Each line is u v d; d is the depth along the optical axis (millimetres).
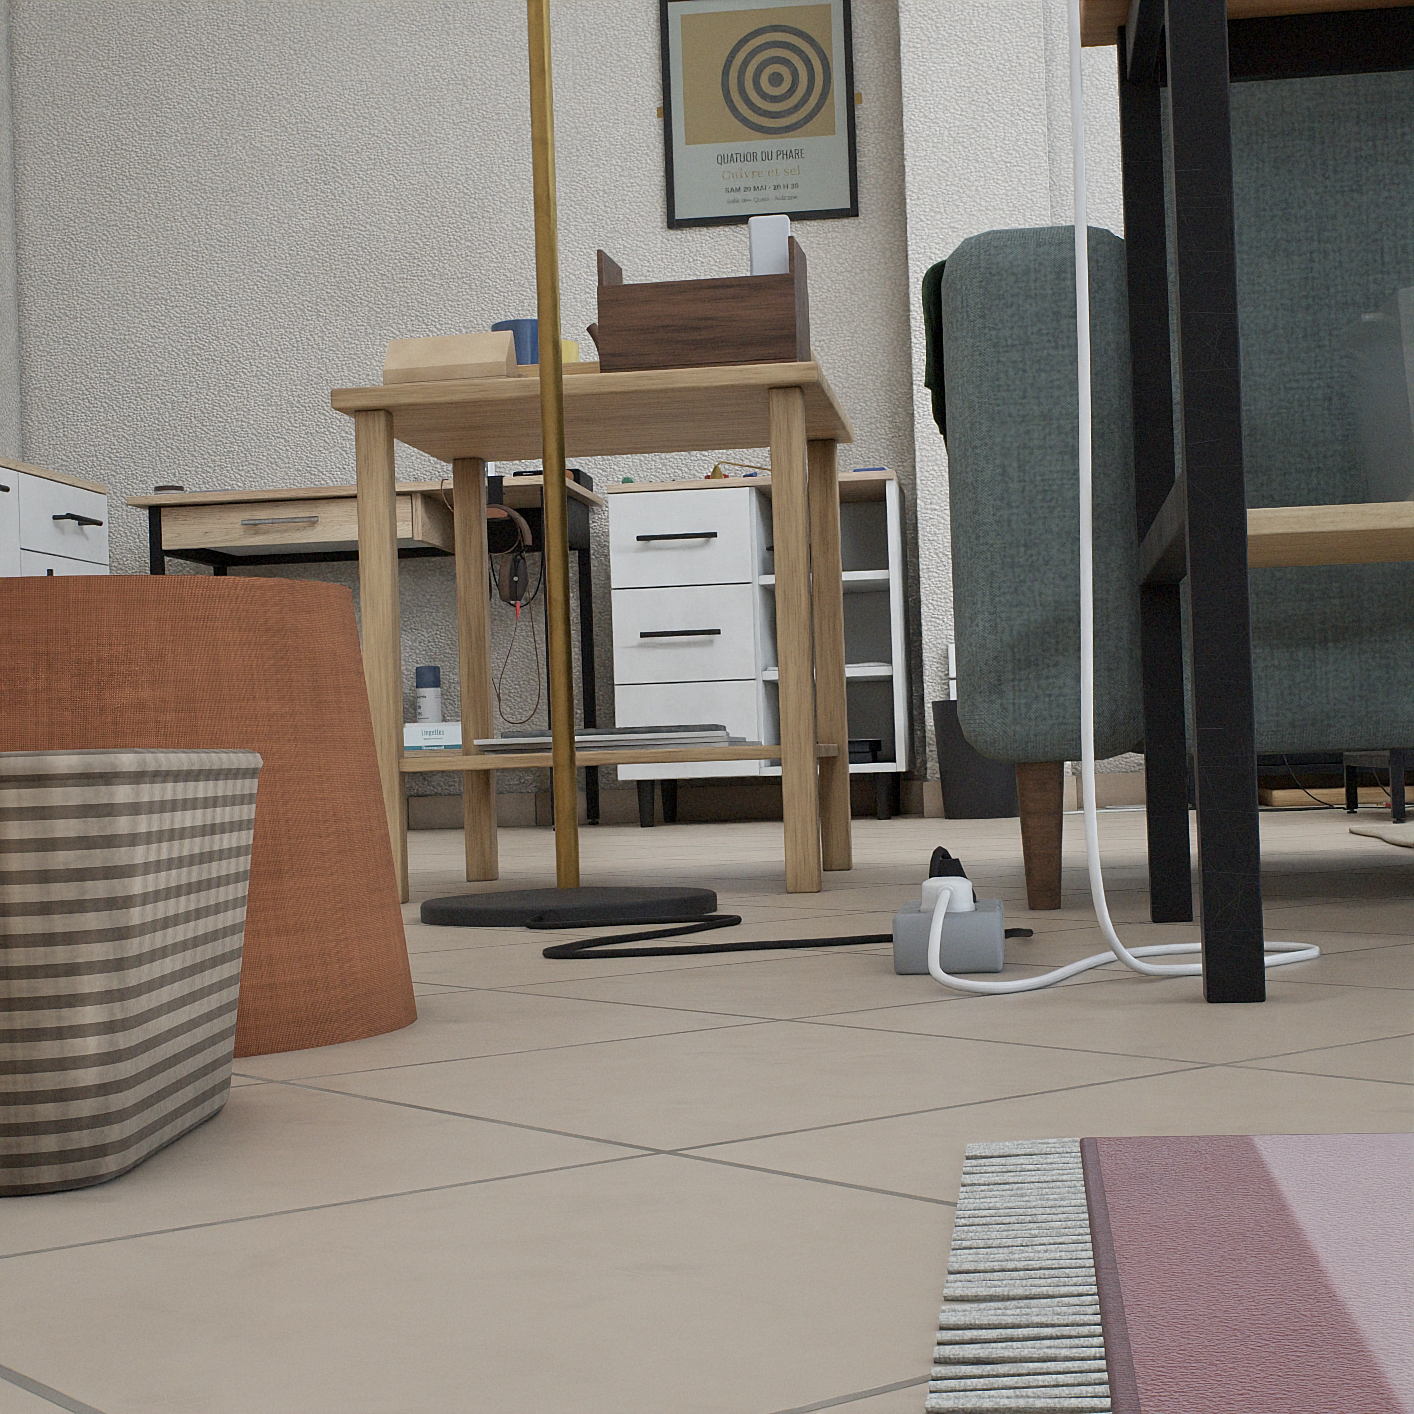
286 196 5685
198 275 5710
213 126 5711
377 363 5650
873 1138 916
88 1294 689
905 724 5094
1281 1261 654
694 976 1617
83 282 5747
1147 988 1434
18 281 5769
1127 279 1956
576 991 1541
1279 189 2069
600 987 1562
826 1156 879
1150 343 1952
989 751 2117
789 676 2535
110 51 5747
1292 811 4660
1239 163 2073
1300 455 2063
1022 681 2091
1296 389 2064
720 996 1477
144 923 885
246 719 1281
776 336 2534
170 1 5729
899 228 5495
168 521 5207
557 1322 634
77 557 4880
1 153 5708
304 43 5685
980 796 4877
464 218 5628
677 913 2209
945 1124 944
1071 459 2088
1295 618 2062
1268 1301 608
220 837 998
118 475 5729
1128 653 2087
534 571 5594
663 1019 1358
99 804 849
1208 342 1345
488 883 2968
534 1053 1221
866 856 3349
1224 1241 682
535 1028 1336
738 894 2547
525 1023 1363
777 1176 841
